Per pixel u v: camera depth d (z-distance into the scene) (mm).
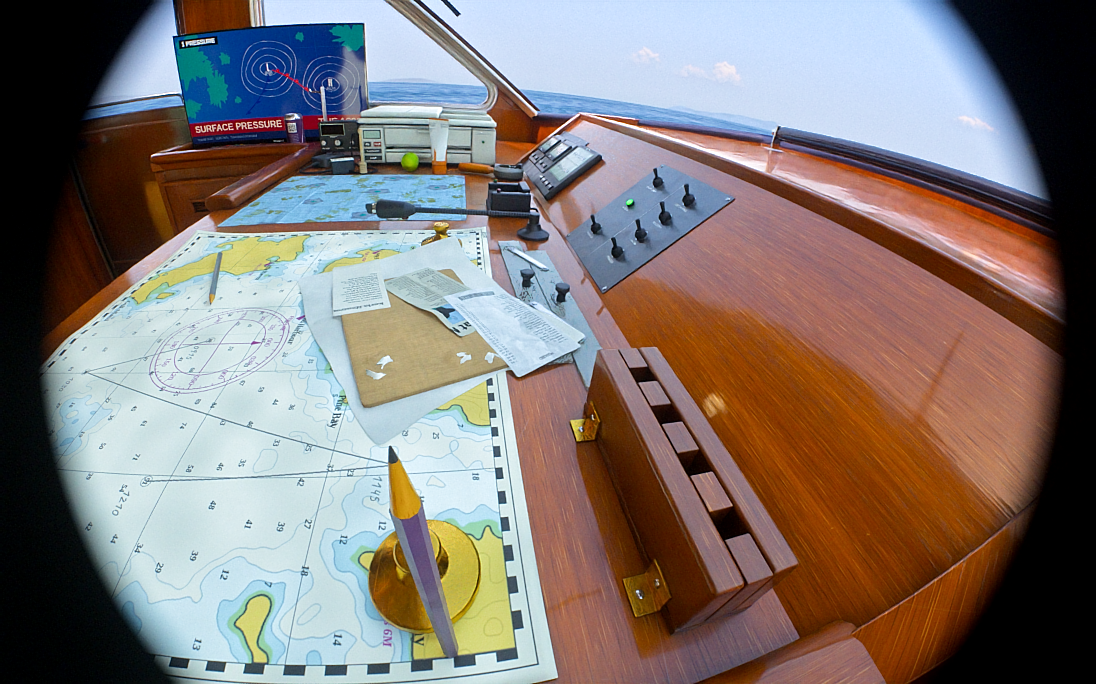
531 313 417
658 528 191
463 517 223
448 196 791
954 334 211
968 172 368
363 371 313
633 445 222
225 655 136
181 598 150
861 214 302
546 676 154
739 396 291
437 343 356
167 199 1081
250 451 236
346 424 270
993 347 189
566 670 160
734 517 179
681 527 170
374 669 148
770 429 260
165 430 233
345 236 565
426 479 242
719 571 150
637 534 217
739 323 332
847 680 131
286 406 275
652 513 198
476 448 268
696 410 235
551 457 269
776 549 159
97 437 212
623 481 237
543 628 174
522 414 301
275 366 310
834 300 286
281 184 800
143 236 1500
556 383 337
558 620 180
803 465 231
